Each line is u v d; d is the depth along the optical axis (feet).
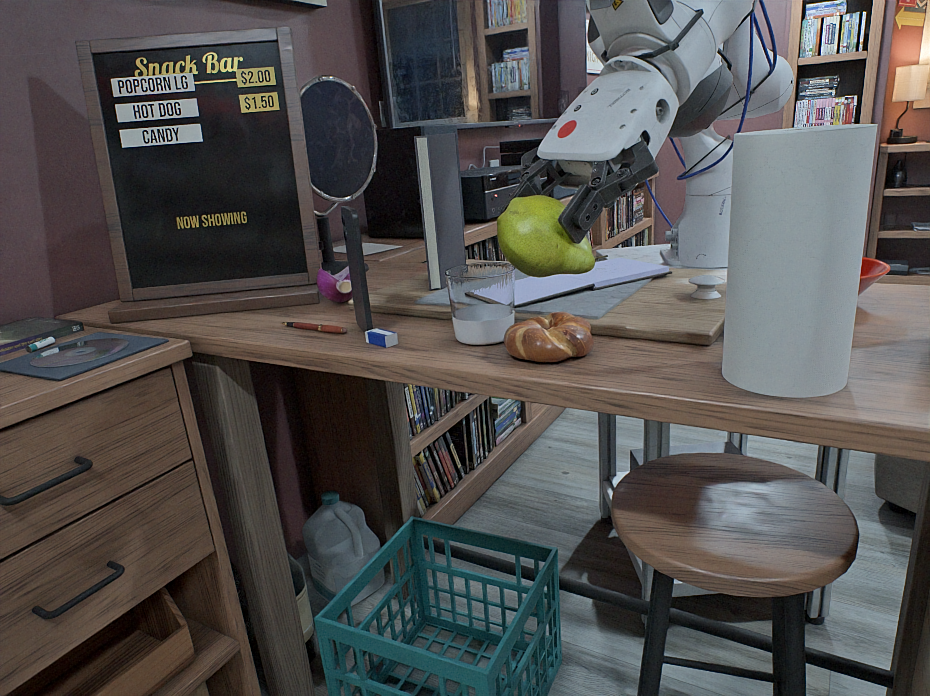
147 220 3.537
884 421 1.726
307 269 3.641
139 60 3.415
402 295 3.315
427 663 3.330
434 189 3.193
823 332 1.840
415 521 4.502
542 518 5.987
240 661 3.596
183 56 3.428
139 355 2.843
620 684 4.157
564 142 1.905
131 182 3.501
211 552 3.315
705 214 4.168
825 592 4.407
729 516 2.676
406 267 4.302
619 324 2.556
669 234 4.533
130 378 2.785
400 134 5.228
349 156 4.038
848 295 1.830
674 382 2.090
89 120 3.426
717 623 3.832
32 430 2.511
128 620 3.664
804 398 1.900
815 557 2.402
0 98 3.390
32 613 2.578
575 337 2.311
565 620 4.731
